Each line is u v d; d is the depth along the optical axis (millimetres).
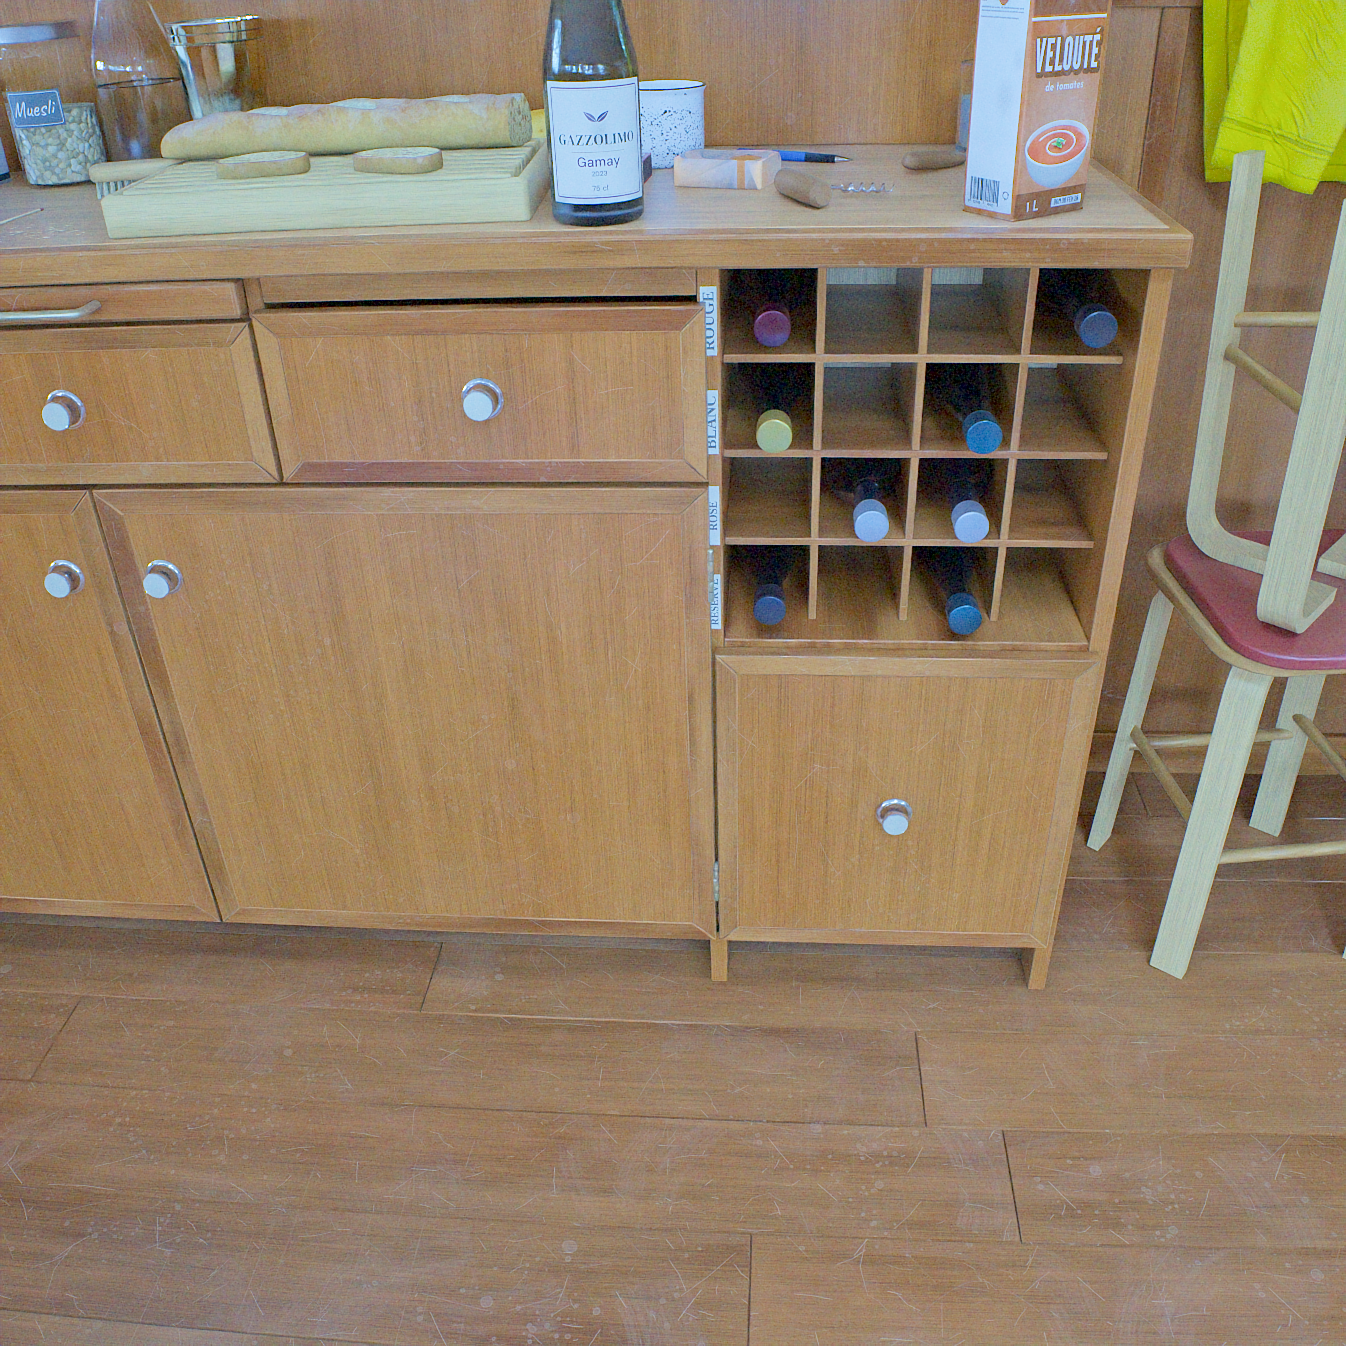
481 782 1311
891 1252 1162
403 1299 1133
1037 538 1180
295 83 1357
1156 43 1295
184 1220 1207
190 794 1349
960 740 1238
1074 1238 1166
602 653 1212
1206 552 1366
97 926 1575
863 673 1202
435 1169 1256
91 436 1124
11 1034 1421
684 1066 1364
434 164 1056
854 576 1320
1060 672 1185
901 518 1220
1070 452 1127
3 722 1315
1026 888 1336
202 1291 1141
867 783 1275
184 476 1138
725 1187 1230
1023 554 1354
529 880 1381
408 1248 1179
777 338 1039
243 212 1038
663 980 1476
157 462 1133
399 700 1261
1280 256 1404
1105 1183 1217
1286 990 1426
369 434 1104
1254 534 1415
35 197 1264
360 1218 1208
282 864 1397
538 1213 1210
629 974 1486
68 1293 1139
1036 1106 1301
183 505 1155
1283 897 1562
